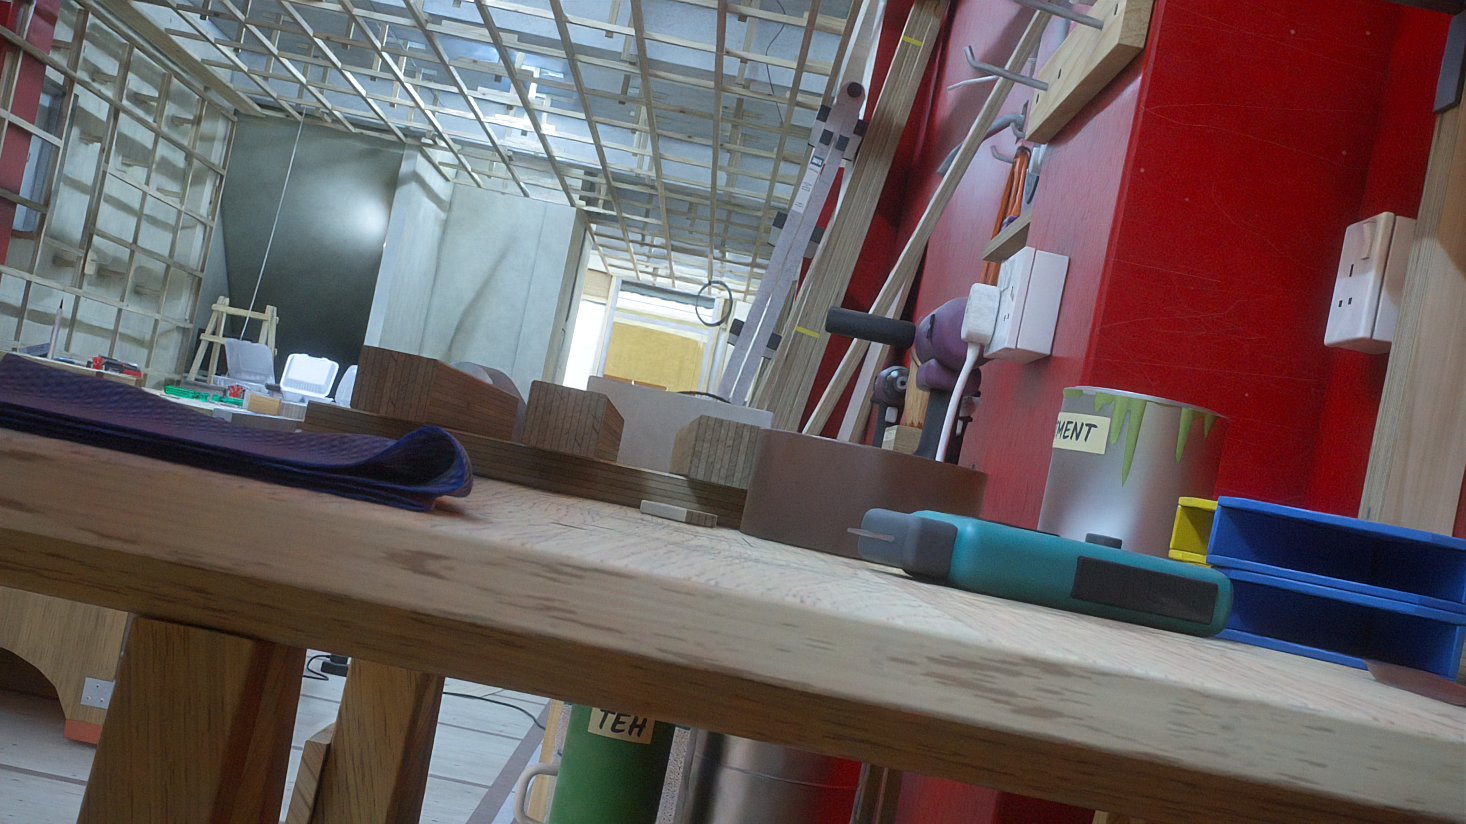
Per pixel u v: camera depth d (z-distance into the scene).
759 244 17.111
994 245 2.517
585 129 15.200
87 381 0.579
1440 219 1.315
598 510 0.876
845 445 0.940
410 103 13.485
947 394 2.339
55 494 0.447
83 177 12.841
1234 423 1.654
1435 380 1.312
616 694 0.702
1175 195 1.657
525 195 17.041
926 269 5.497
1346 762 0.449
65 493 0.447
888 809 3.118
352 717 1.190
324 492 0.500
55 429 0.489
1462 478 1.311
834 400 3.608
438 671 0.702
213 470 0.495
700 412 2.220
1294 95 1.660
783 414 6.410
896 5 6.888
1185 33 1.660
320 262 16.605
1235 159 1.659
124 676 0.690
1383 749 0.449
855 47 9.520
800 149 14.641
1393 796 0.449
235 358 9.917
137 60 13.432
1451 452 1.312
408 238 15.808
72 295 13.097
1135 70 1.698
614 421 1.218
